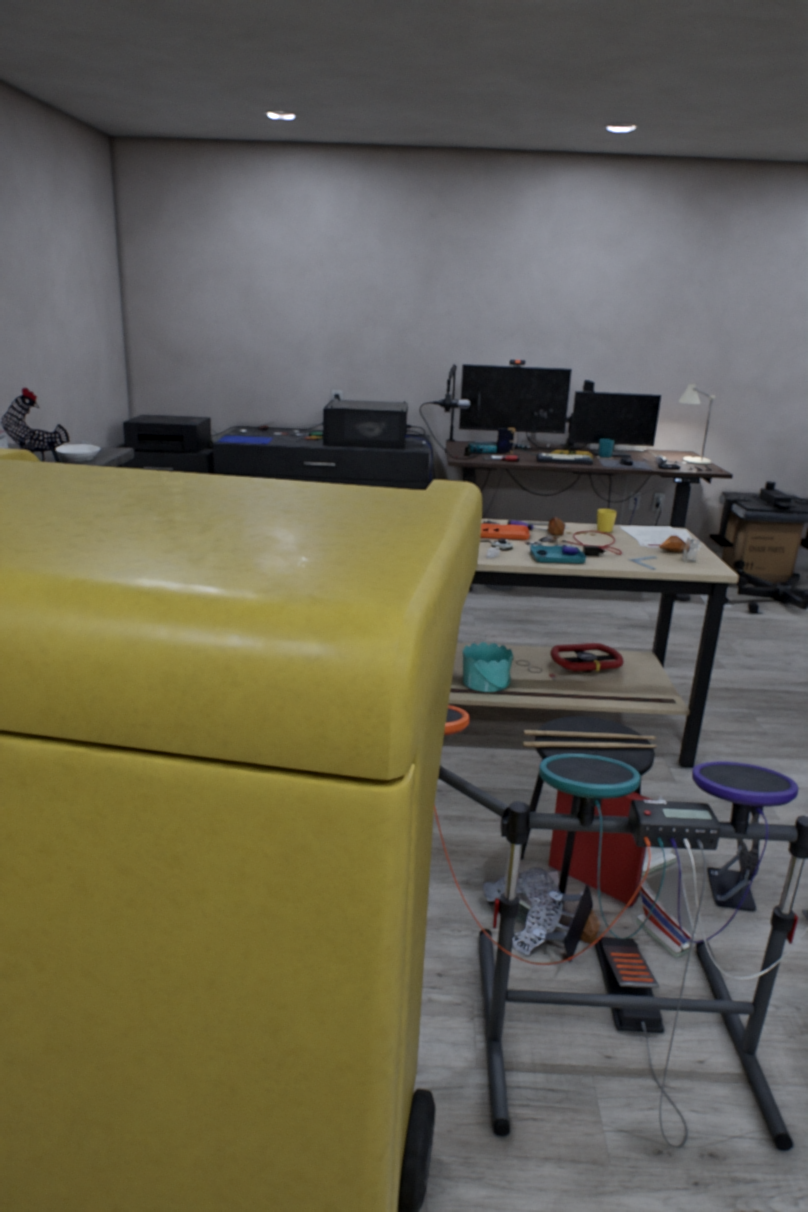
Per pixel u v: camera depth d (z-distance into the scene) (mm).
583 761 1659
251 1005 785
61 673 700
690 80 3040
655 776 2929
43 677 704
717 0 2238
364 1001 759
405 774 709
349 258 4813
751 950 2143
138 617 692
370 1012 762
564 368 4637
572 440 4816
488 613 4397
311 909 735
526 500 5279
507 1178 1558
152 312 4957
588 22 2464
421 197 4686
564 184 4636
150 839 741
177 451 4805
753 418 5049
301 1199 862
